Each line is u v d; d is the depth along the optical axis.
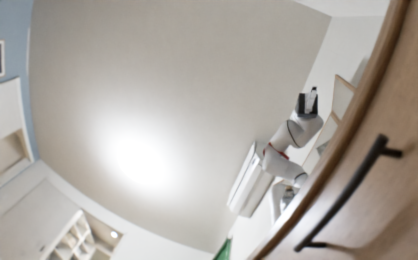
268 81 1.782
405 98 0.149
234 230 1.903
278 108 1.818
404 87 0.155
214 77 1.780
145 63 1.768
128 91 1.811
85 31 1.726
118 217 2.128
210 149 1.889
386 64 0.194
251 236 1.357
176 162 1.922
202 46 1.742
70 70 1.791
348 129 0.205
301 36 1.725
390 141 0.146
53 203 1.526
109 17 1.707
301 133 0.722
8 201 0.884
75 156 1.979
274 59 1.754
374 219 0.115
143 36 1.732
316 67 1.663
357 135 0.196
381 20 0.931
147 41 1.738
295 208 0.226
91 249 1.957
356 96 0.213
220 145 1.880
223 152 1.892
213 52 1.749
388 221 0.101
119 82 1.799
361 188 0.150
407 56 0.164
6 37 1.315
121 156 1.834
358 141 0.189
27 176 1.543
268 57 1.752
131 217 2.123
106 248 2.223
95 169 1.993
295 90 1.793
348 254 0.112
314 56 1.749
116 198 2.065
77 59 1.771
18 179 1.341
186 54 1.753
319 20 1.705
